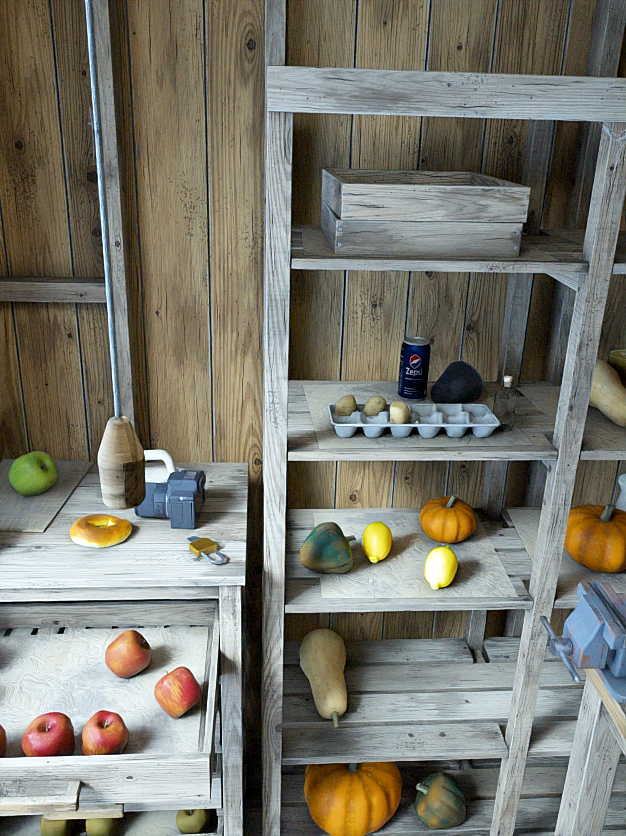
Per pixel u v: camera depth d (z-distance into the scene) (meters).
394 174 1.454
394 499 1.863
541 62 1.516
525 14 1.482
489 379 1.762
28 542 1.384
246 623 1.970
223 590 1.324
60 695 1.319
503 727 1.680
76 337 1.660
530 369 1.760
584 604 1.261
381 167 1.570
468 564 1.566
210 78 1.487
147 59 1.467
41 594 1.307
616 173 1.164
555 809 1.867
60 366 1.682
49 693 1.323
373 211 1.193
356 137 1.545
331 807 1.734
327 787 1.753
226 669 1.388
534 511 1.783
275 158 1.123
